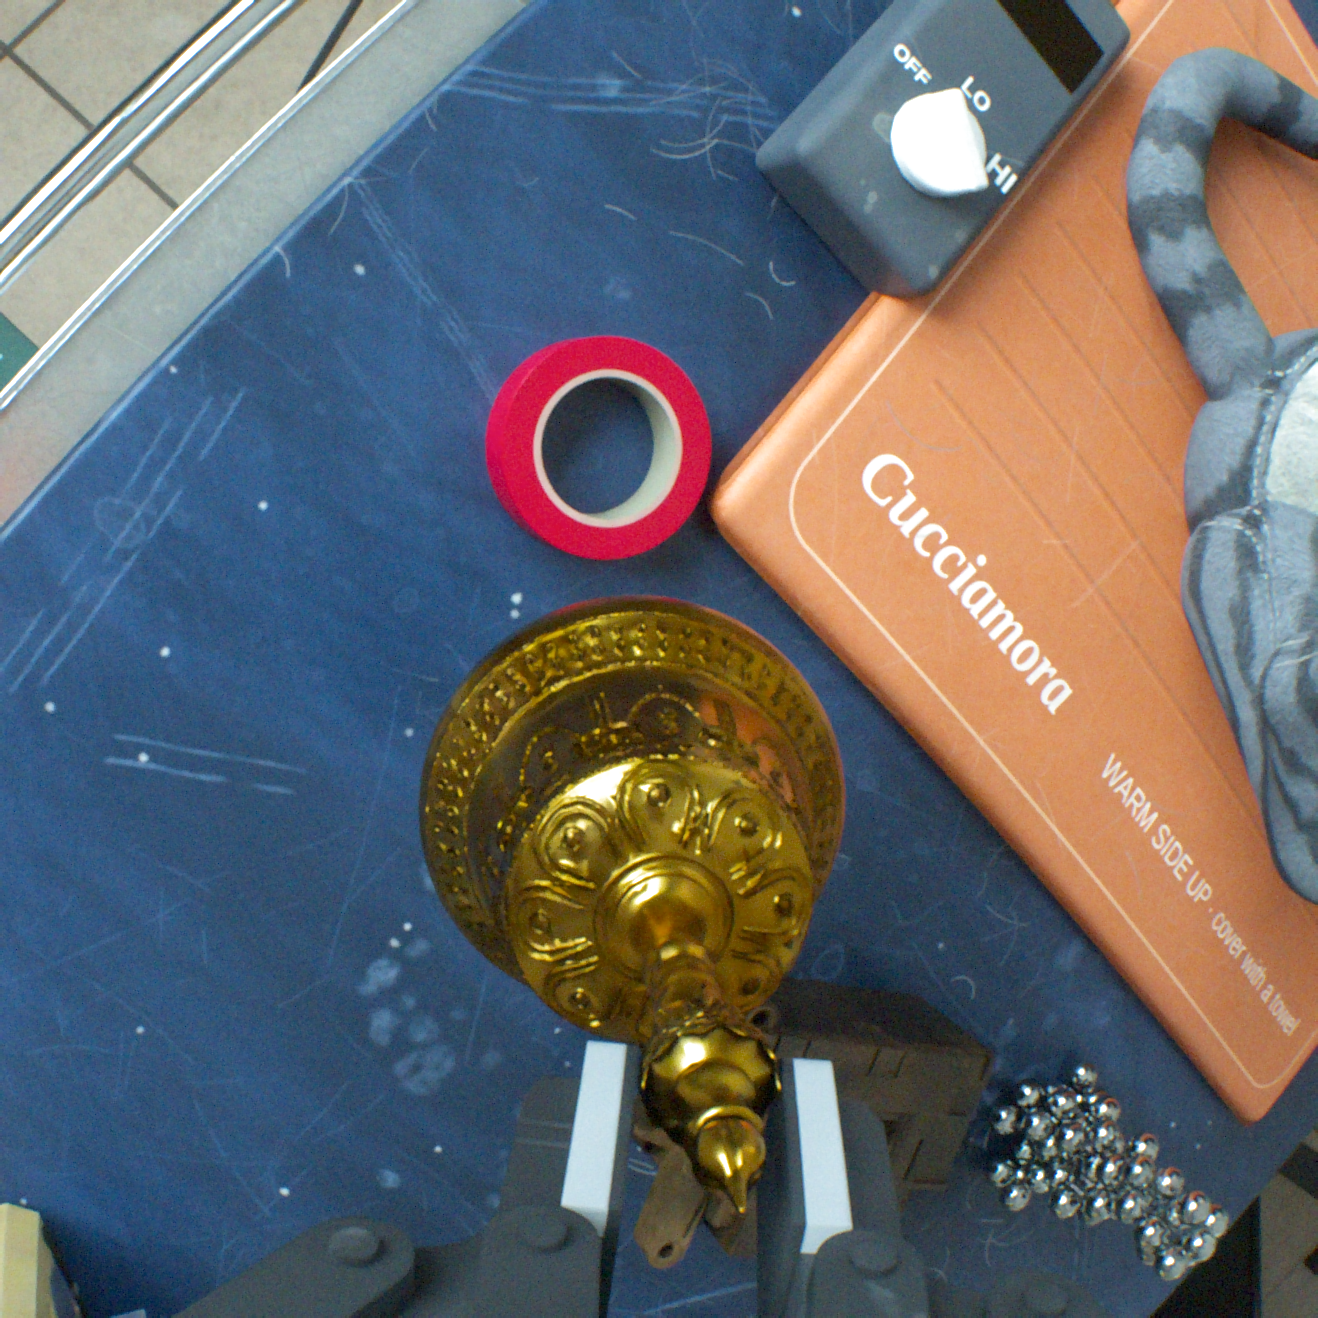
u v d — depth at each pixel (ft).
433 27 1.265
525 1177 0.487
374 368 1.151
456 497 1.195
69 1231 1.278
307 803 1.230
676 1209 1.257
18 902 1.188
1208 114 1.132
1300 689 0.956
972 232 1.141
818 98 1.125
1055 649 1.327
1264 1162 1.733
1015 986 1.490
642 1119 1.306
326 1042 1.292
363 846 1.252
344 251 1.120
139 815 1.196
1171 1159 1.661
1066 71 1.121
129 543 1.138
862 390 1.206
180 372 1.113
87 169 1.179
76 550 1.128
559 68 1.122
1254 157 1.256
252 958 1.253
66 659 1.148
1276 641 1.098
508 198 1.141
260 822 1.224
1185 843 1.445
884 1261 0.406
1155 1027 1.579
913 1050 1.259
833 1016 1.305
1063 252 1.224
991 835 1.426
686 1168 1.247
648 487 1.214
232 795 1.212
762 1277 0.494
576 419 1.203
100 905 1.207
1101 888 1.423
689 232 1.185
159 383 1.112
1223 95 1.135
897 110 1.094
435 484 1.188
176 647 1.169
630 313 1.191
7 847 1.174
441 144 1.116
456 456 1.186
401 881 1.269
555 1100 0.536
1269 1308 5.804
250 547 1.163
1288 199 1.280
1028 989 1.497
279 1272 0.410
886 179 1.107
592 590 1.245
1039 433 1.263
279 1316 0.390
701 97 1.157
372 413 1.160
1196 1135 1.664
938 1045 1.292
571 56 1.121
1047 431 1.265
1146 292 1.259
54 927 1.201
